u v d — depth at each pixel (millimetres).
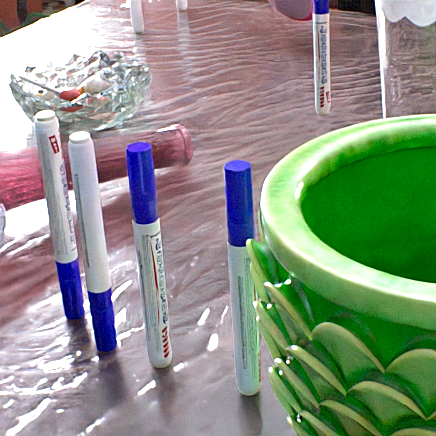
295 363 428
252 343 535
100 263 572
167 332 572
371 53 1072
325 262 384
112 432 531
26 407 555
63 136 913
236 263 512
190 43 1142
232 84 1008
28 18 2685
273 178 455
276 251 408
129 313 637
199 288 659
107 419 541
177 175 820
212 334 610
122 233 735
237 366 545
